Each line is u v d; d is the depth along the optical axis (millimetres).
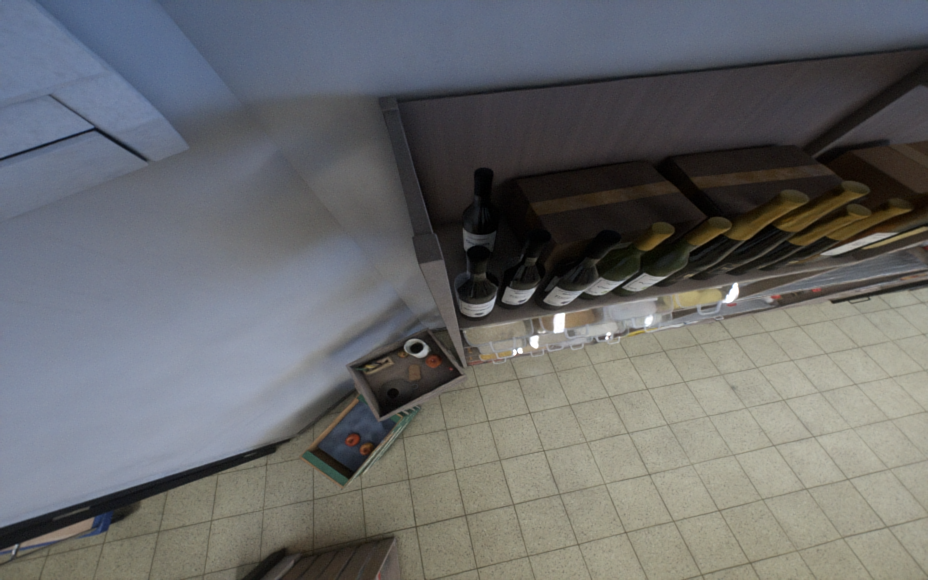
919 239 590
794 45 482
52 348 482
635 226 539
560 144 563
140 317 548
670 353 2158
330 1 328
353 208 681
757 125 612
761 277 661
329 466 1349
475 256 346
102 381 594
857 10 445
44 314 439
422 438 1878
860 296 2142
